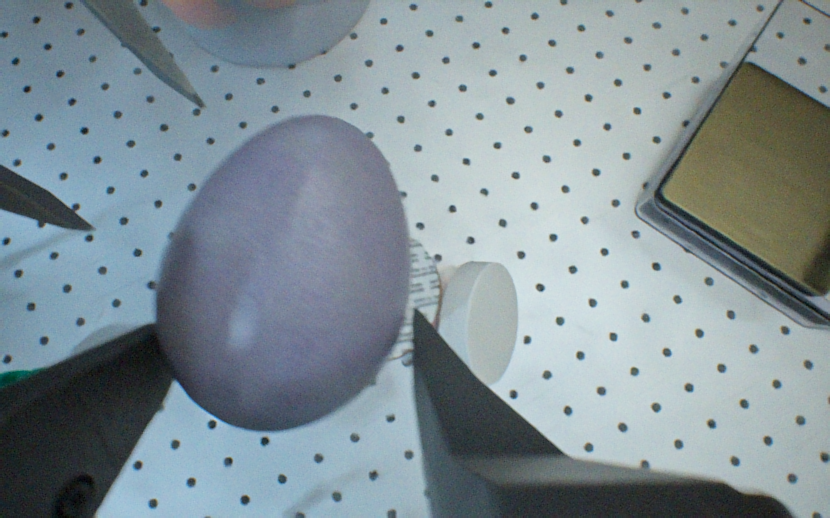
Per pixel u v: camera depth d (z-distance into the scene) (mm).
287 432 272
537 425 272
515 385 276
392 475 267
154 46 93
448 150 304
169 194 299
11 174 98
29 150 304
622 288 287
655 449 270
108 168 302
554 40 319
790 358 279
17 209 87
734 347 280
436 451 71
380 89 312
